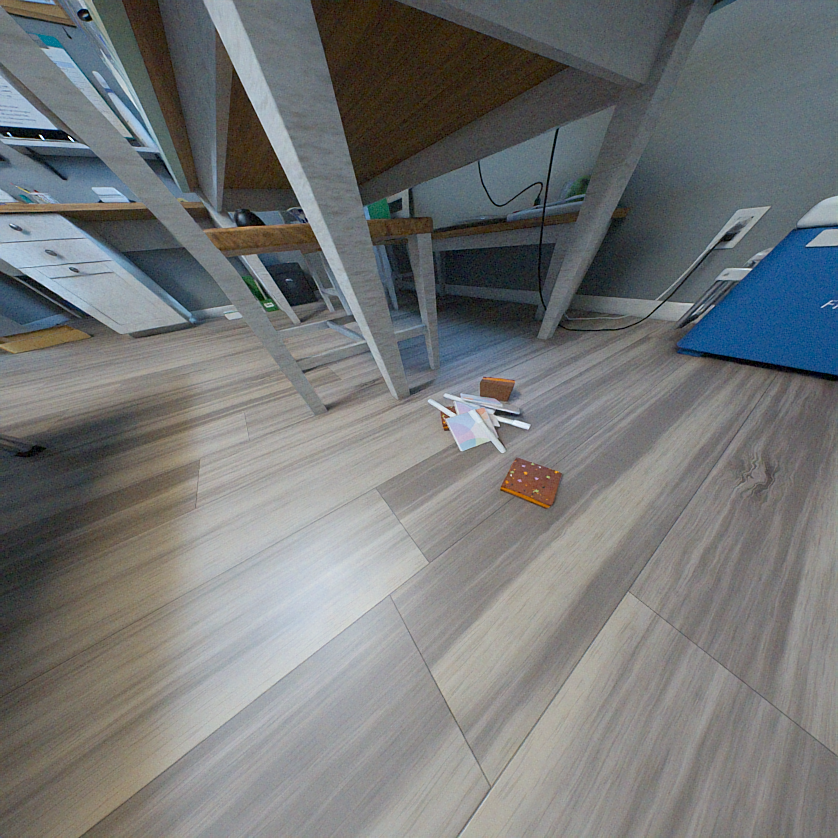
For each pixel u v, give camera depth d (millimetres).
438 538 318
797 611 230
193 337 1379
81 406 753
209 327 1568
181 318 1504
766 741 176
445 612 254
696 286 806
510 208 1086
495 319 1129
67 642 262
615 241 887
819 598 237
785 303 480
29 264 1082
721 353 601
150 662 242
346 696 212
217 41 232
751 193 624
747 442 402
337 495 389
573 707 196
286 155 232
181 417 641
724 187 648
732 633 222
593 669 212
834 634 216
